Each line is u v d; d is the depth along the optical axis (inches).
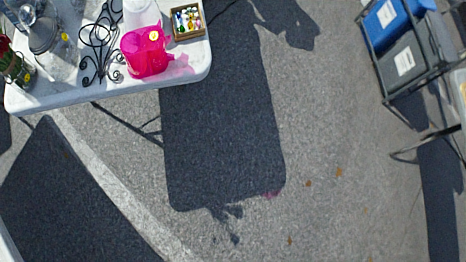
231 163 49.95
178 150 50.82
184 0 26.18
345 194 47.11
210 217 46.97
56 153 50.59
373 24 53.58
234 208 47.37
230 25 59.37
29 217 46.28
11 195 47.51
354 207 46.09
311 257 43.67
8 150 50.62
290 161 49.78
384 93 52.92
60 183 48.72
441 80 56.33
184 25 24.79
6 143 51.12
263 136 51.44
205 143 51.18
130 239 45.77
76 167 49.77
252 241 45.38
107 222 46.65
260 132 51.70
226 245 45.33
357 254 42.80
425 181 46.12
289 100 53.73
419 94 54.40
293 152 50.32
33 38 17.89
